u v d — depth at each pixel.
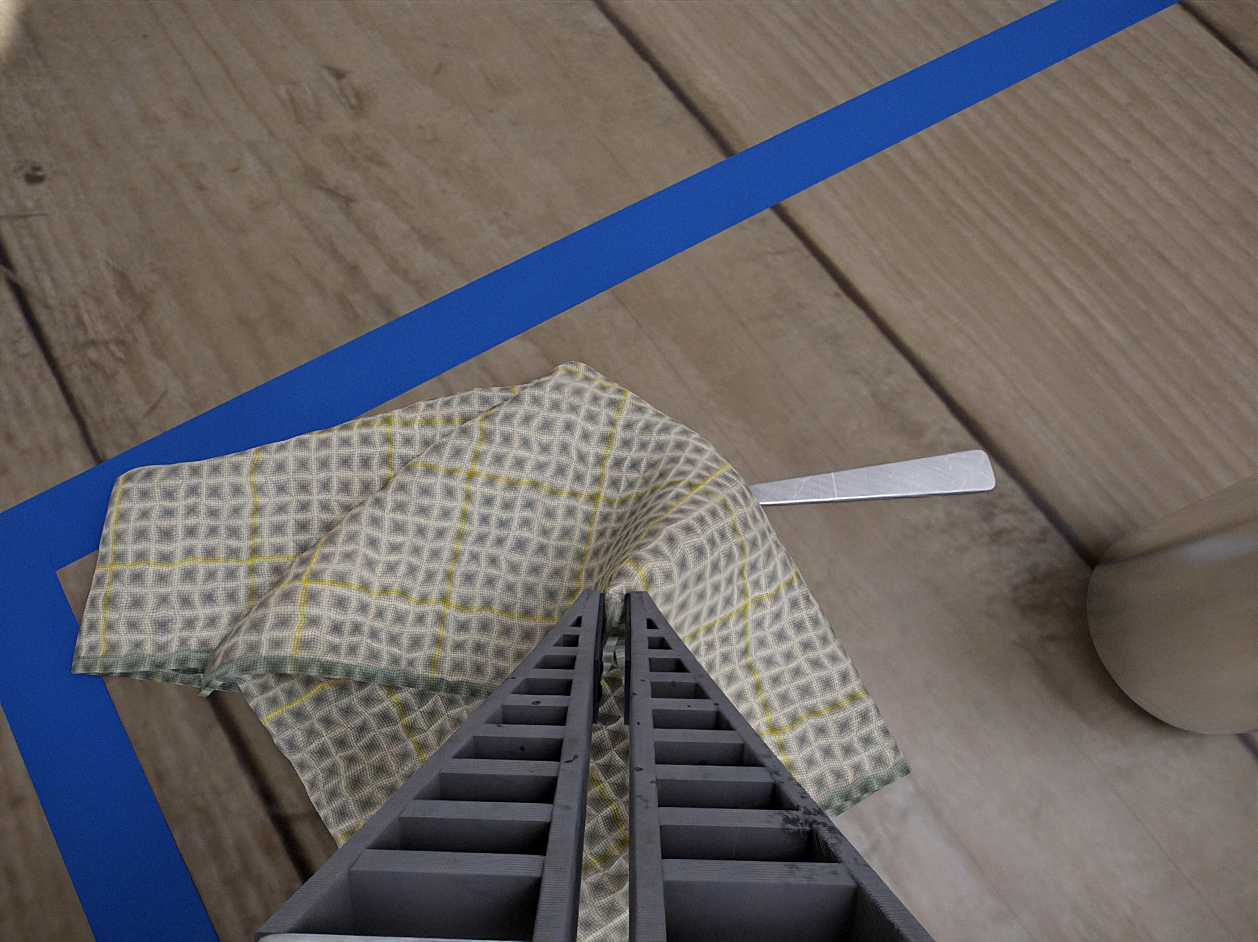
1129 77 0.349
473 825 0.102
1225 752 0.249
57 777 0.234
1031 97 0.342
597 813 0.232
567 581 0.245
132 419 0.274
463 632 0.241
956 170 0.327
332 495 0.251
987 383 0.292
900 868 0.234
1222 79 0.351
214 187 0.310
